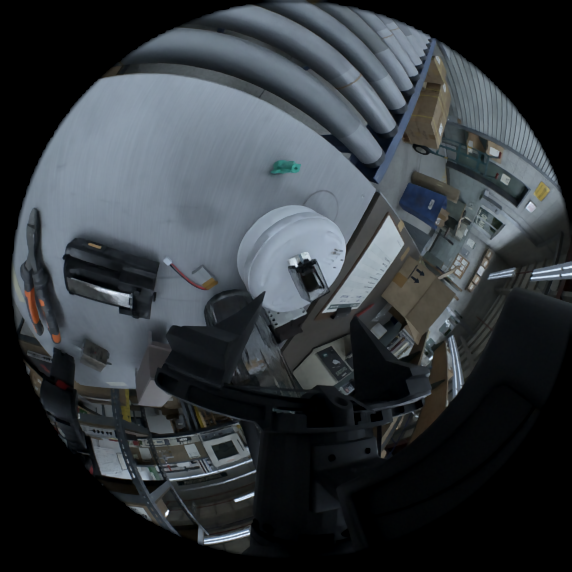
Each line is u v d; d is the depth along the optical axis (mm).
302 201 178
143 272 102
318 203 191
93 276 63
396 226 333
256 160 121
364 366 110
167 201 101
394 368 83
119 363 148
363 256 327
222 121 80
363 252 318
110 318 112
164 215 107
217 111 71
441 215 1549
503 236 1725
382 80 79
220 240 157
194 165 96
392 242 371
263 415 59
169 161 80
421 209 1566
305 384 590
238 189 133
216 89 53
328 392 63
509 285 1967
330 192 188
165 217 109
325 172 165
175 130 65
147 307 110
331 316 440
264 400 63
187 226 127
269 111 90
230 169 116
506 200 905
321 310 384
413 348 1368
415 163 1460
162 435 891
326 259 184
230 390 62
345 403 54
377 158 184
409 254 550
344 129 137
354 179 191
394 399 70
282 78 67
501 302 2187
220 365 59
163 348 164
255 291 164
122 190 67
